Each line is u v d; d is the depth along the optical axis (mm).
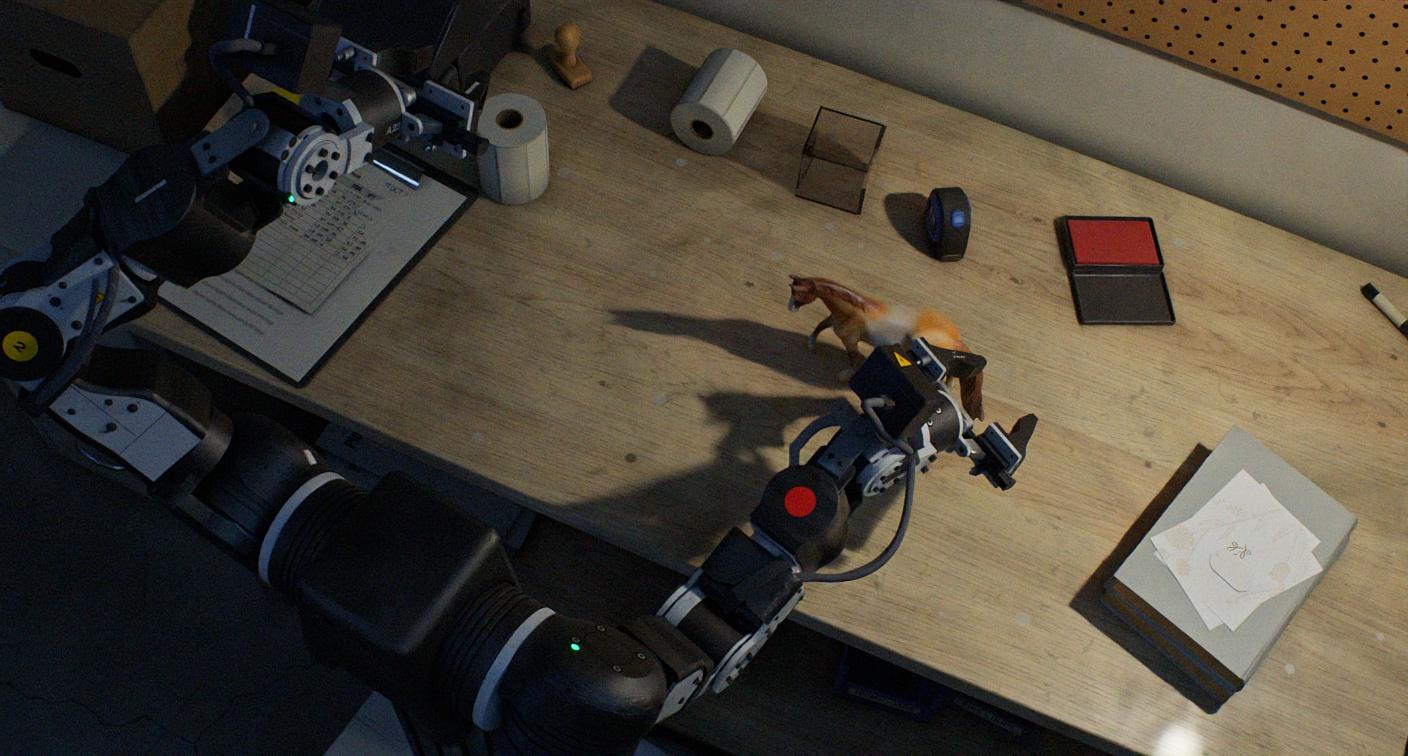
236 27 867
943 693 1916
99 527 2318
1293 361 1542
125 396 963
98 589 2260
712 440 1452
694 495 1417
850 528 1406
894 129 1691
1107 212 1641
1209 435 1485
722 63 1625
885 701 1971
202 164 892
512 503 2105
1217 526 1361
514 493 1417
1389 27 1356
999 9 1585
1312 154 1552
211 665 2203
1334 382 1530
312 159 909
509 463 1426
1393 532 1432
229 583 2279
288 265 1532
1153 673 1339
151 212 892
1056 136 1701
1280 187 1611
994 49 1635
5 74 1797
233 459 1032
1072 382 1511
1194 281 1594
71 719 2141
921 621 1357
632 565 2116
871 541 1400
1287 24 1408
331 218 1573
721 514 1407
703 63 1660
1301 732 1312
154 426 981
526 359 1492
